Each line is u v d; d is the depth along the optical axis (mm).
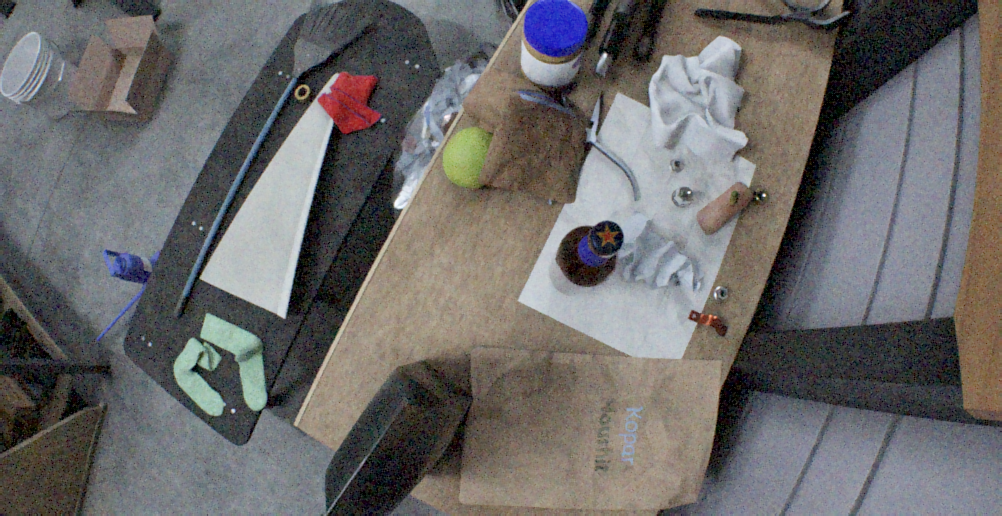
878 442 394
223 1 1828
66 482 1369
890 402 359
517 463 601
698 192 654
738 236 645
